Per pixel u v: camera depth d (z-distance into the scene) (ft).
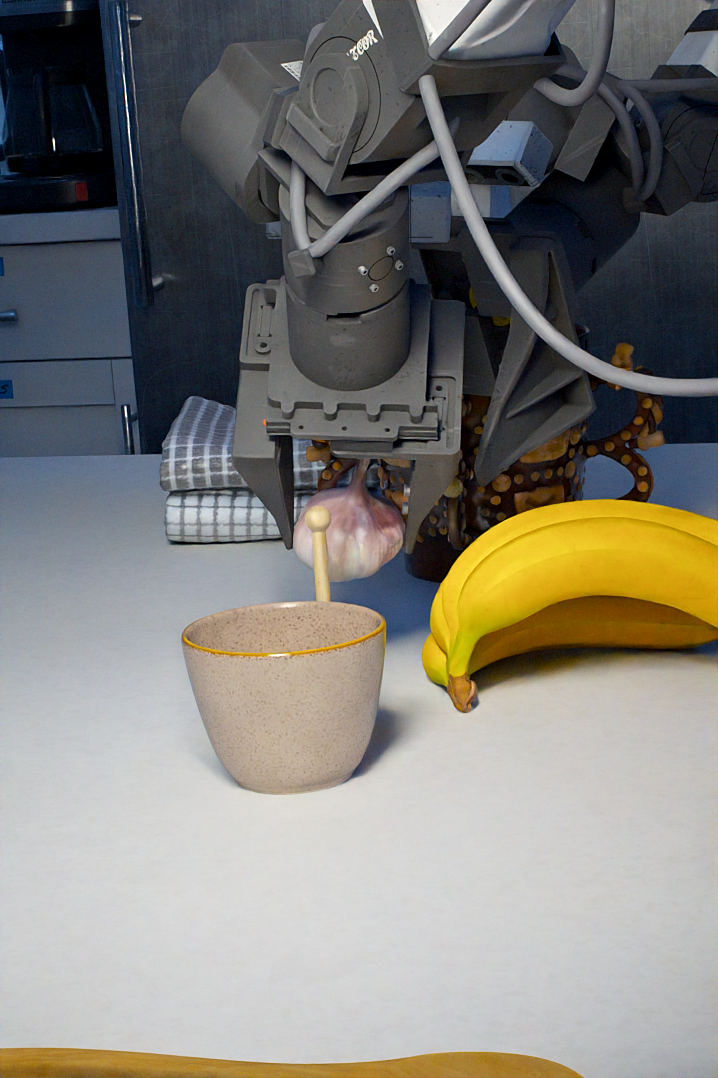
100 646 4.219
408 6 2.999
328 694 3.243
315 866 3.026
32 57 9.892
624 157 4.113
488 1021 2.519
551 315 3.838
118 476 5.878
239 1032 2.537
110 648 4.200
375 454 3.543
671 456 5.611
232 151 3.389
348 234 3.266
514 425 3.871
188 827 3.212
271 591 4.542
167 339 8.875
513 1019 2.520
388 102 3.086
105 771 3.488
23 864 3.113
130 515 5.378
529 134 3.786
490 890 2.898
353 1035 2.509
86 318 9.483
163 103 8.666
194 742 3.600
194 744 3.589
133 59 8.657
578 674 3.817
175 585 4.651
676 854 2.975
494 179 3.854
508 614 3.575
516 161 3.773
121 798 3.357
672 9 8.114
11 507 5.577
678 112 4.083
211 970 2.712
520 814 3.167
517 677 3.826
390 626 4.211
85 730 3.705
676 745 3.413
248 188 3.393
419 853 3.046
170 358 8.889
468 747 3.476
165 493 5.611
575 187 4.109
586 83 2.981
